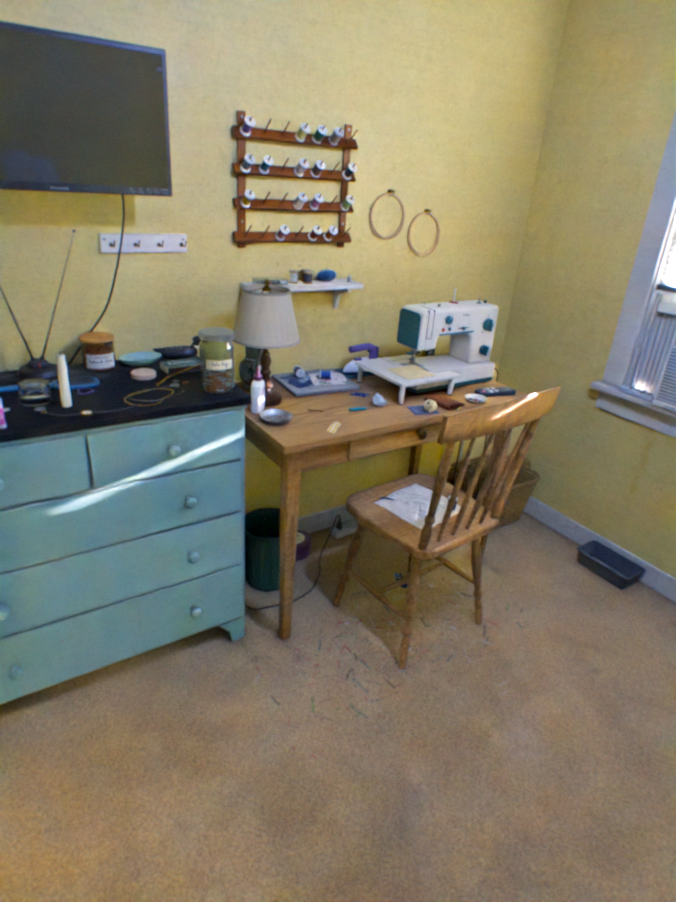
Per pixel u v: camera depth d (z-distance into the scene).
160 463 1.529
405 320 2.021
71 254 1.632
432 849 1.385
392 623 2.076
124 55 1.376
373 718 1.708
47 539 1.440
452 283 2.459
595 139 2.236
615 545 2.471
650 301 2.178
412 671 1.881
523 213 2.527
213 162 1.745
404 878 1.324
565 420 2.577
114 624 1.646
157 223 1.725
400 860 1.358
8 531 1.379
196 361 1.770
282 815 1.433
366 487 2.655
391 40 1.900
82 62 1.338
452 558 2.459
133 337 1.816
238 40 1.654
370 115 1.962
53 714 1.645
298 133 1.816
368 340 2.331
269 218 1.908
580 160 2.301
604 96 2.178
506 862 1.371
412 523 1.837
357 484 2.615
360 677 1.843
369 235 2.143
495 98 2.213
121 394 1.541
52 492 1.401
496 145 2.303
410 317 1.997
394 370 2.036
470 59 2.088
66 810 1.408
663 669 1.966
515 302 2.684
